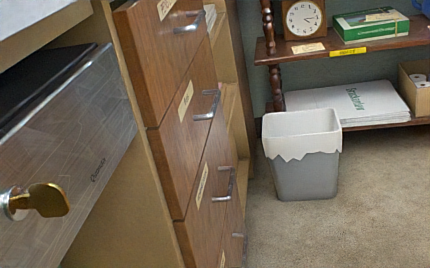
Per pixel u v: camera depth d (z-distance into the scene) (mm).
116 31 458
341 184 1476
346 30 1345
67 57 380
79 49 398
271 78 1438
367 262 1157
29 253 260
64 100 317
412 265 1121
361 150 1637
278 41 1529
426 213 1278
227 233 871
